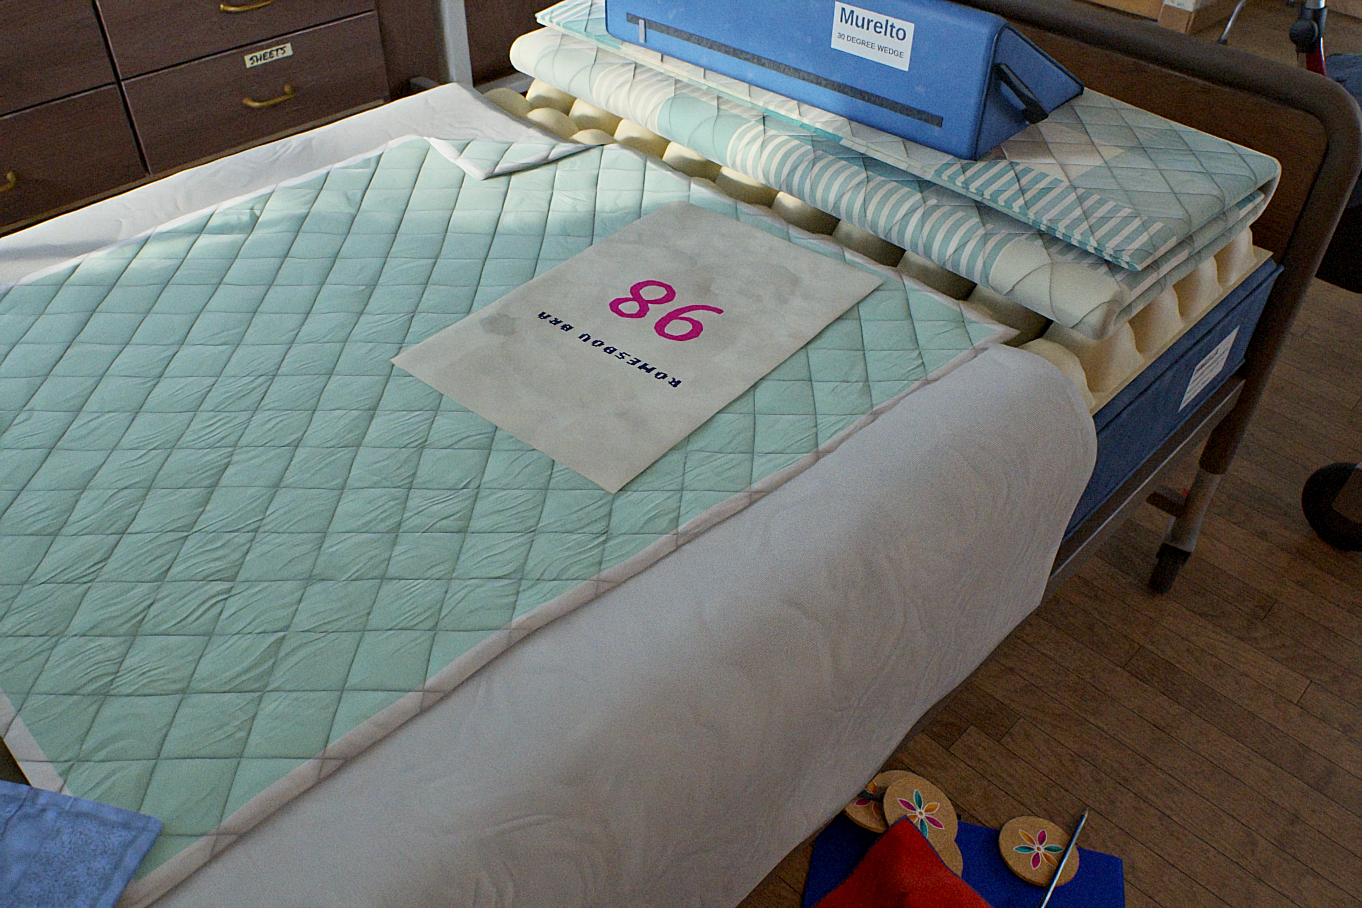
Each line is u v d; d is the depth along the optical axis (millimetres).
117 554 713
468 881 541
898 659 744
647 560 717
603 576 704
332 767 593
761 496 765
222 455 791
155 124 2111
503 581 701
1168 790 1336
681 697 628
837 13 1038
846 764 795
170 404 836
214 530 732
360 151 1178
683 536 734
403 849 546
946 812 1270
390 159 1163
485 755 590
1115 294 902
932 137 1035
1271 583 1607
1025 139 1060
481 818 560
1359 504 1592
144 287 964
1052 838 1275
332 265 998
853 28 1034
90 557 710
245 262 1001
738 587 688
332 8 2263
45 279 972
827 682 682
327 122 2406
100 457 788
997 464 800
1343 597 1586
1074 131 1078
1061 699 1441
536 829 564
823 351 903
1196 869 1255
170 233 1035
